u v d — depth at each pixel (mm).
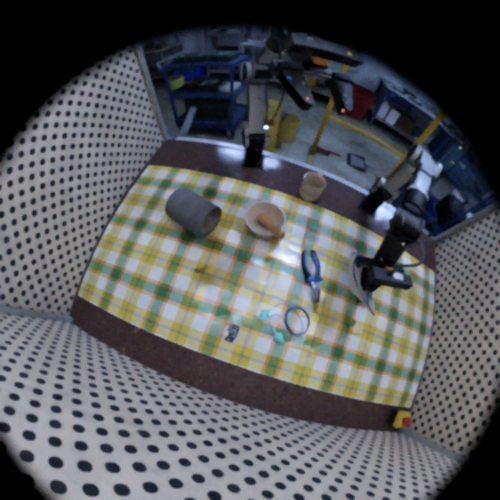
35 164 238
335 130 1678
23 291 353
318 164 1549
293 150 1572
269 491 196
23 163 199
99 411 241
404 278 355
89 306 598
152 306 601
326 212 664
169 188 673
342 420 548
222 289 612
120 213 656
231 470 232
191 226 555
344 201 677
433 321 603
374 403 556
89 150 391
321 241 642
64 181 368
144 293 607
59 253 468
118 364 477
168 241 635
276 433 414
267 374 574
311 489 207
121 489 120
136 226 643
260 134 549
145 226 644
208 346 585
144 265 622
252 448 318
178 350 582
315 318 602
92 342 527
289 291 614
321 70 147
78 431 169
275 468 262
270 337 591
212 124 1417
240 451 297
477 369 301
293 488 208
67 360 330
